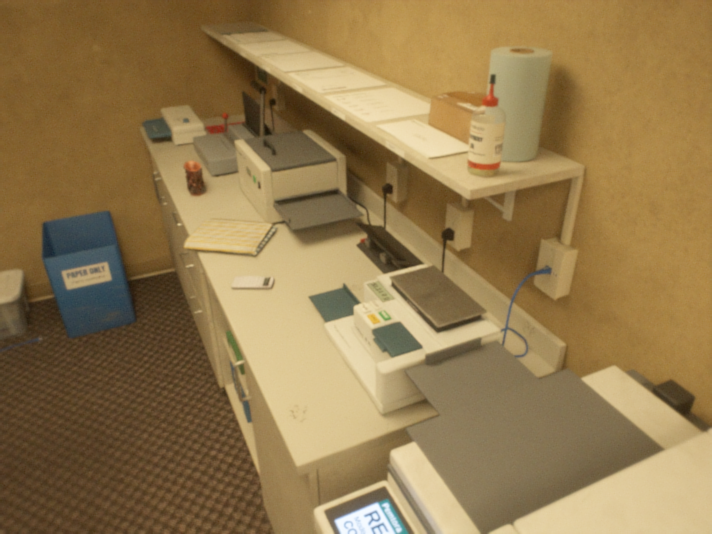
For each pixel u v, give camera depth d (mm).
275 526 1757
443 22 1429
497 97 1082
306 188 1942
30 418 2398
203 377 2605
